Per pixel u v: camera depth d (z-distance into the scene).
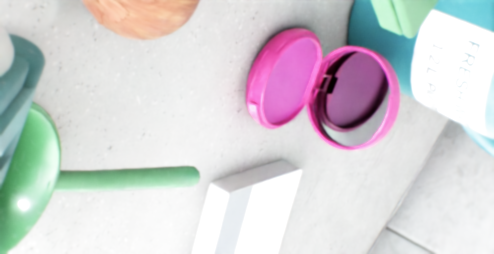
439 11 0.552
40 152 0.383
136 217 0.501
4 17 0.374
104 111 0.445
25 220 0.385
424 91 0.577
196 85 0.494
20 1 0.377
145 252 0.521
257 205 0.567
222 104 0.521
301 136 0.607
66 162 0.439
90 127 0.442
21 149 0.388
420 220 0.823
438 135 0.794
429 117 0.762
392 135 0.719
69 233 0.462
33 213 0.385
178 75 0.478
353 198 0.711
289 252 0.663
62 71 0.412
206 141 0.523
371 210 0.747
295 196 0.635
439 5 0.552
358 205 0.723
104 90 0.439
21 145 0.388
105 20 0.375
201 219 0.551
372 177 0.722
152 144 0.485
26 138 0.384
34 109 0.358
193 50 0.480
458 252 0.800
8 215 0.387
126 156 0.473
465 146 0.834
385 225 0.784
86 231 0.472
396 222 0.831
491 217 0.801
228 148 0.544
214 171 0.543
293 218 0.646
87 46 0.418
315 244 0.692
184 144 0.508
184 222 0.540
